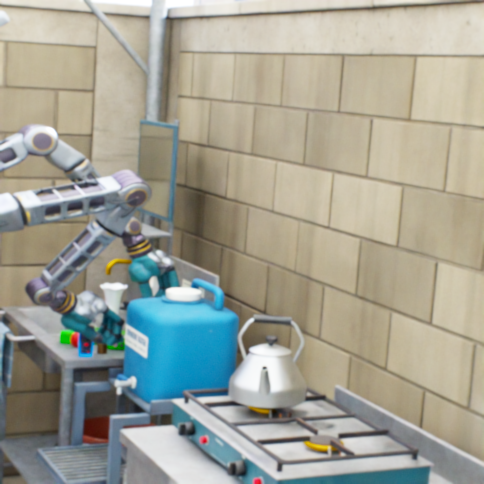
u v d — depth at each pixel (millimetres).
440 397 3167
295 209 3903
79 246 3643
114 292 4136
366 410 3100
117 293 4143
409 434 2915
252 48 4190
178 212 4851
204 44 4582
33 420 4988
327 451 2674
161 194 4417
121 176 3581
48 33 4704
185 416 2955
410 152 3274
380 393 3431
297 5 3829
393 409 3368
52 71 4738
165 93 4936
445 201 3125
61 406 3879
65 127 4800
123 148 4911
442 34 3131
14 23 4646
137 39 4846
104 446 3858
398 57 3331
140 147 4618
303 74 3843
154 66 4743
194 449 2899
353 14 3549
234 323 3608
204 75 4588
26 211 3418
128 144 4916
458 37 3067
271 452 2562
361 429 2860
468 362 3040
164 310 3590
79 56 4768
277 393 2865
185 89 4764
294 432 2807
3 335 4214
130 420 3489
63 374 3856
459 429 3080
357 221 3537
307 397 3001
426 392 3227
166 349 3536
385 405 3407
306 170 3830
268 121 4082
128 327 3727
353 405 3160
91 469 3643
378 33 3421
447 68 3113
